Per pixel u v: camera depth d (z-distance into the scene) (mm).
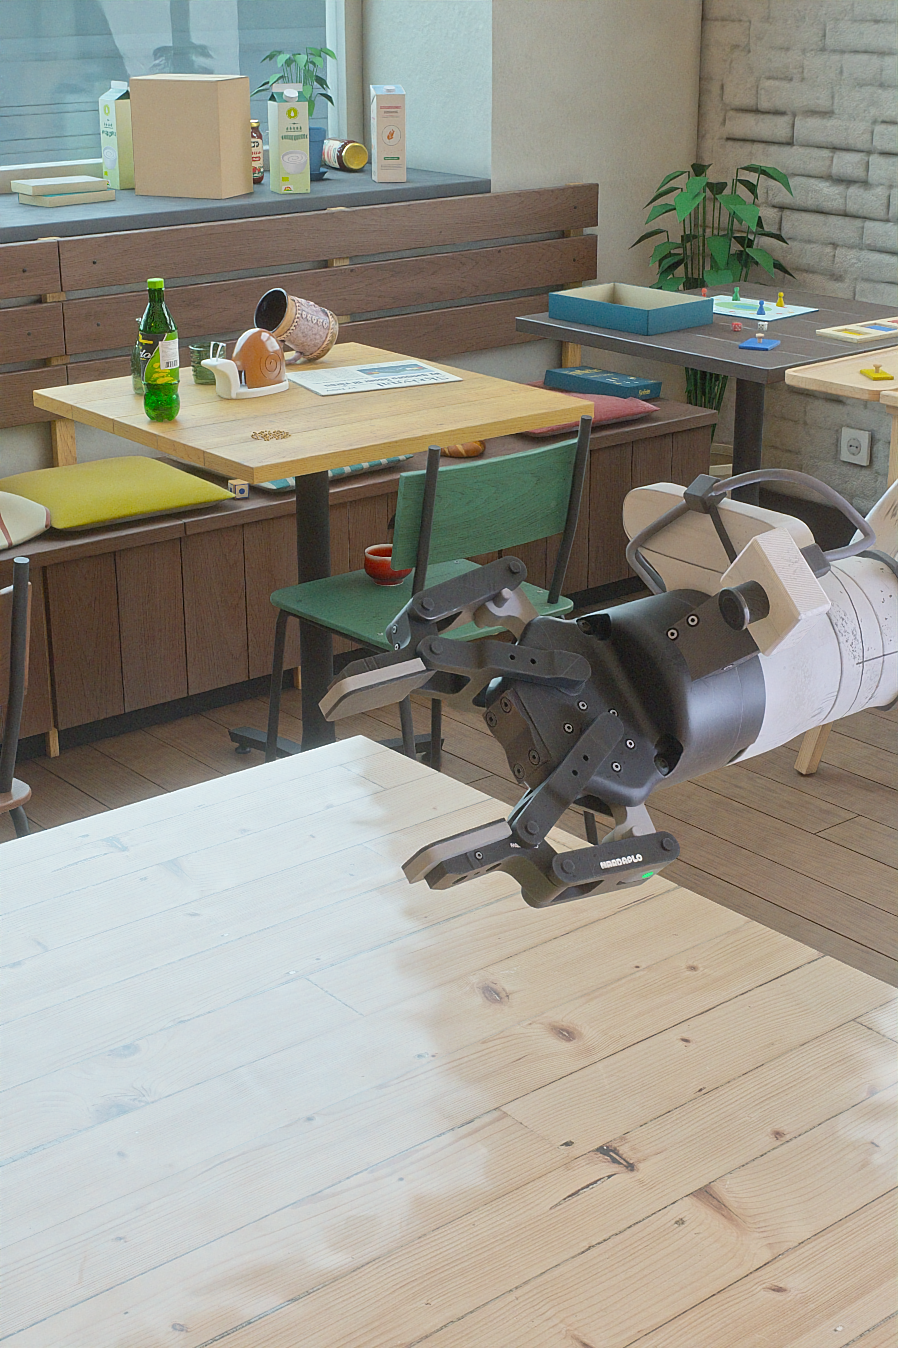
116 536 3832
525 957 1541
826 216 4955
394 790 1841
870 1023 1446
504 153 4818
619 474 4685
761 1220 1226
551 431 4526
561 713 766
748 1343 1119
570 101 4906
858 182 4863
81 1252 1198
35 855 1713
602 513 4684
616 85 4987
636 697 783
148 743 3987
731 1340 1121
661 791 3759
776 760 3898
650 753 777
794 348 3887
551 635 783
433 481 3022
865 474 5032
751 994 1486
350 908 1619
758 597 743
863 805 3696
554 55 4836
